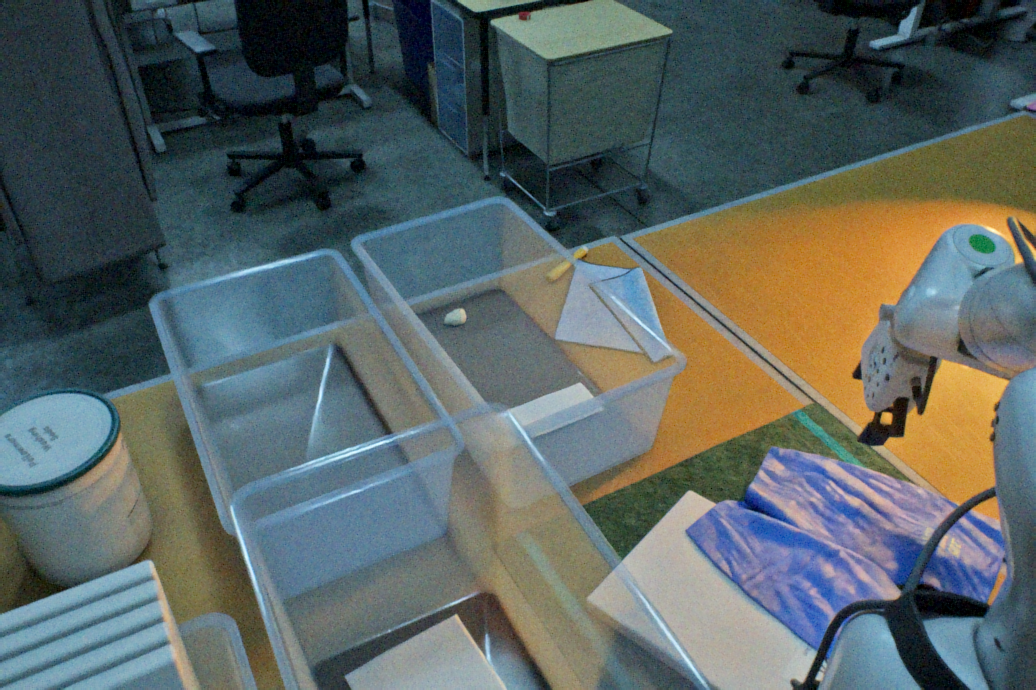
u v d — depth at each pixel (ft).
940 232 5.627
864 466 4.030
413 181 12.290
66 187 8.735
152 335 9.599
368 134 13.445
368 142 13.234
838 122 13.753
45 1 7.799
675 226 5.688
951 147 6.556
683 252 5.449
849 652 1.867
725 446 4.130
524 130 10.975
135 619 2.293
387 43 16.430
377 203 11.816
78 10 7.963
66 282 10.386
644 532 3.736
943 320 2.617
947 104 14.272
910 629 1.769
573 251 5.462
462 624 3.375
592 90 10.307
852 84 14.910
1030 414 1.552
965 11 17.212
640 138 11.189
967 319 2.205
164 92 14.687
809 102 14.340
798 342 4.756
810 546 3.529
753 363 4.620
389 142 13.233
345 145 13.157
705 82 14.984
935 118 13.862
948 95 14.550
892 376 3.141
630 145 13.145
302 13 10.072
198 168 12.597
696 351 4.698
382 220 11.474
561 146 10.611
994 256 2.737
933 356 2.974
